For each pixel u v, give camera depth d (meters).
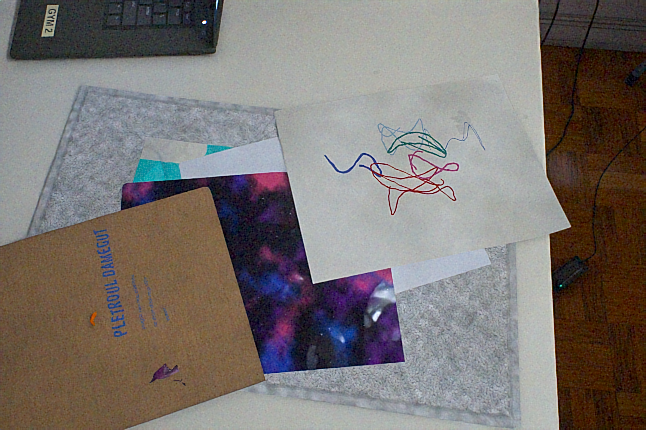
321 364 0.542
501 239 0.599
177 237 0.589
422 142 0.646
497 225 0.606
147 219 0.597
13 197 0.615
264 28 0.719
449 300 0.572
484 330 0.560
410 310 0.567
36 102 0.666
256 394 0.535
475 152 0.643
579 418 1.227
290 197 0.614
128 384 0.529
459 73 0.695
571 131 1.531
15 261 0.576
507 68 0.700
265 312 0.561
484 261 0.589
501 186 0.626
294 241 0.593
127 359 0.537
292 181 0.621
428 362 0.546
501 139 0.651
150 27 0.696
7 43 0.702
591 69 1.619
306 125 0.654
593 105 1.567
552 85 1.593
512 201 0.618
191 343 0.544
